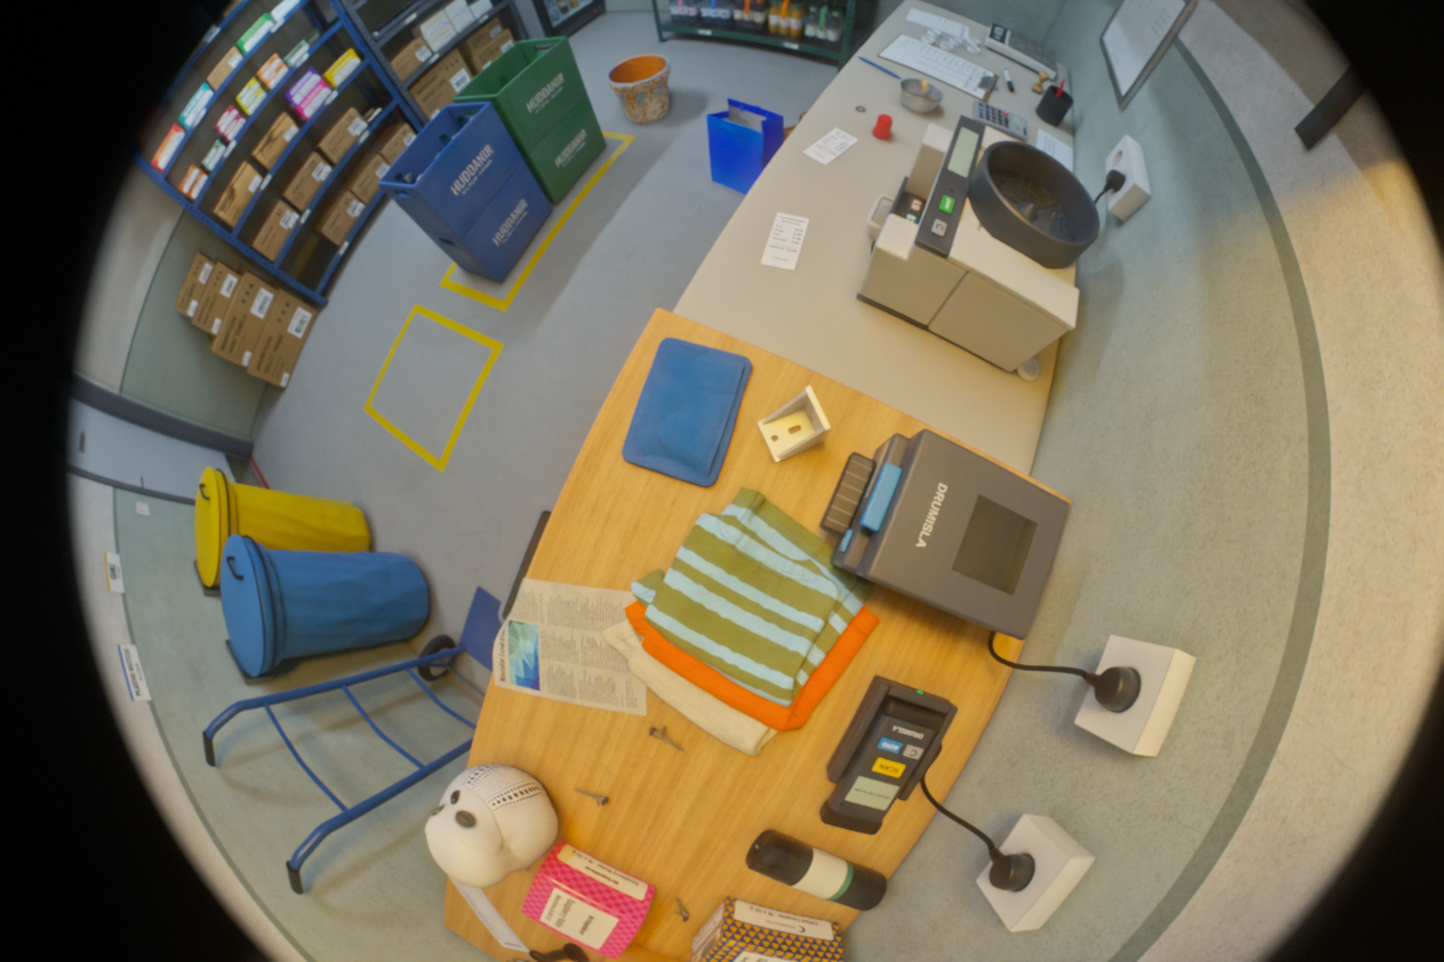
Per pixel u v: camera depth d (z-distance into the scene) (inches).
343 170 54.74
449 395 56.77
